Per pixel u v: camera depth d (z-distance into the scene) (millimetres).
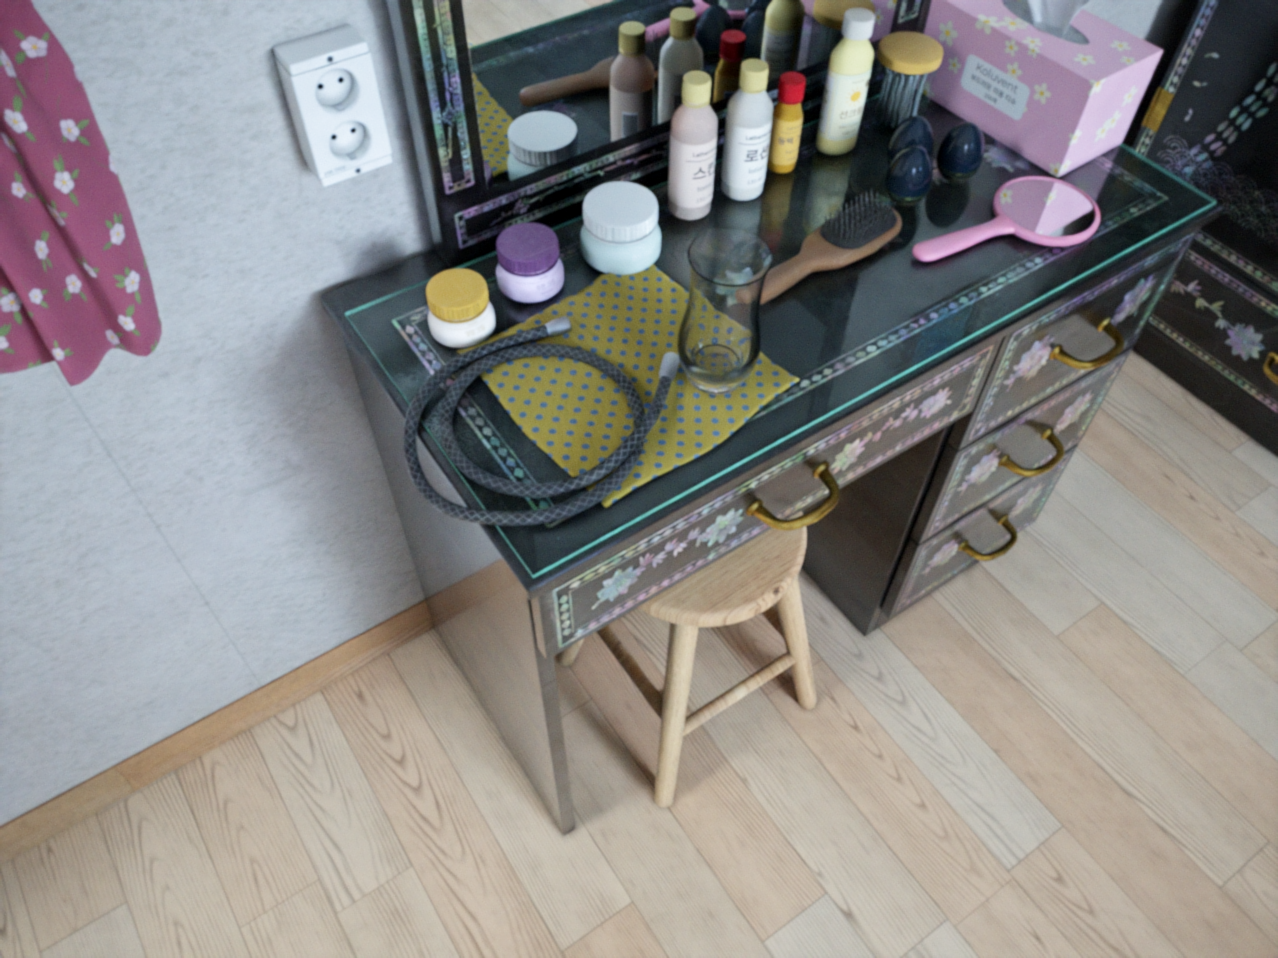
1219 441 1846
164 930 1311
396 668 1545
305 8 839
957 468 1238
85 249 800
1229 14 1512
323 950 1298
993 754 1471
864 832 1399
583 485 863
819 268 1043
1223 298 1728
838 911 1335
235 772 1442
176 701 1365
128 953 1293
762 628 1595
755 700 1519
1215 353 1789
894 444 1072
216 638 1324
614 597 931
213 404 1062
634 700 1517
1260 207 1603
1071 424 1389
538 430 913
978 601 1631
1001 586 1649
